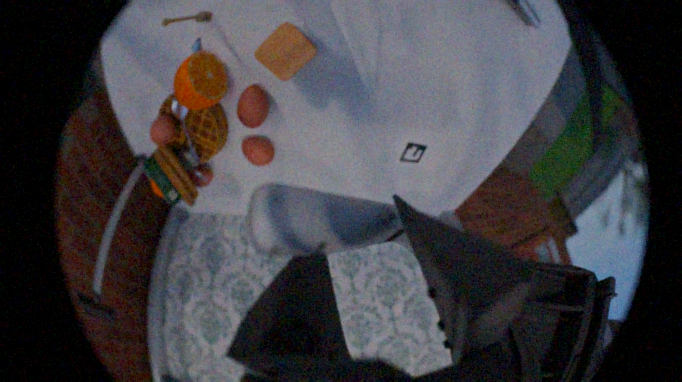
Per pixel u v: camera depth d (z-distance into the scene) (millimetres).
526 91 232
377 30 179
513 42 139
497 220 1047
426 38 185
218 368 217
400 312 454
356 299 460
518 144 1367
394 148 395
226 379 204
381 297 476
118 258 198
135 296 238
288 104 271
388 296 481
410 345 387
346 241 77
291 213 60
